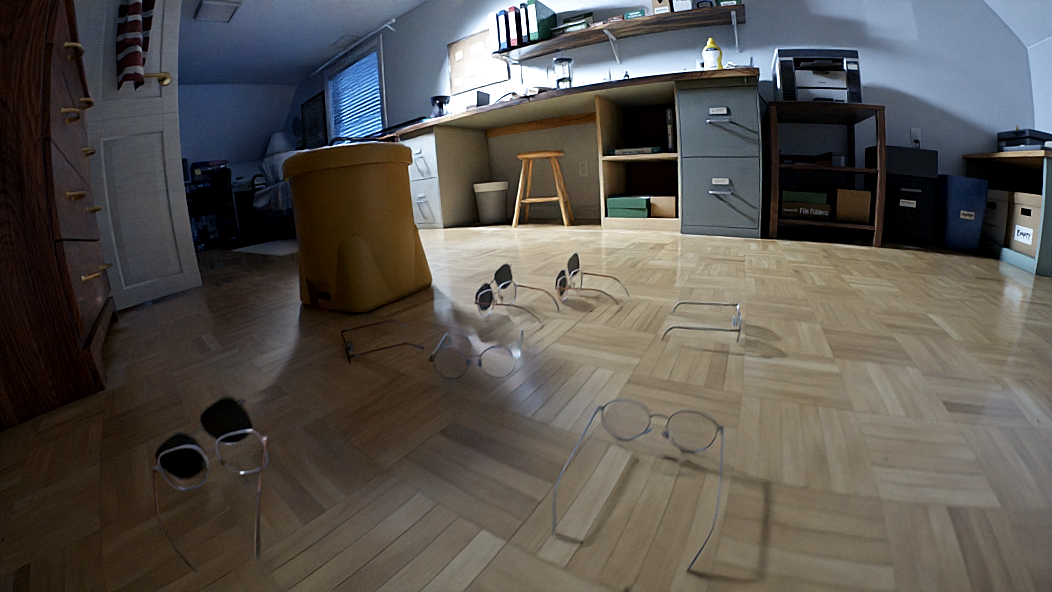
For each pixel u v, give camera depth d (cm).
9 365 28.5
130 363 57.4
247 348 65.5
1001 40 57.8
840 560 16.0
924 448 21.5
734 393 40.1
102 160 89.3
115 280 100.1
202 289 129.5
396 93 329.4
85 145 70.6
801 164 124.7
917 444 22.4
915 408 27.2
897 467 21.2
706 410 38.0
